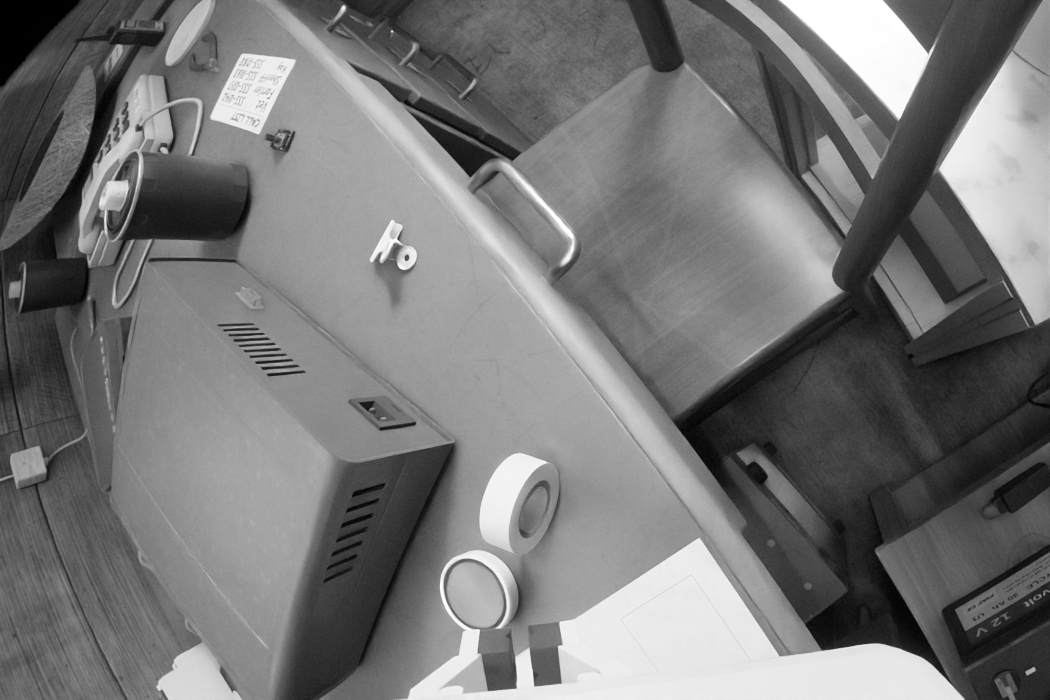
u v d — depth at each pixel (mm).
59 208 484
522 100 861
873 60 248
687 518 312
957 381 840
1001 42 99
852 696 115
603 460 316
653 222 507
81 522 531
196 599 348
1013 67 212
